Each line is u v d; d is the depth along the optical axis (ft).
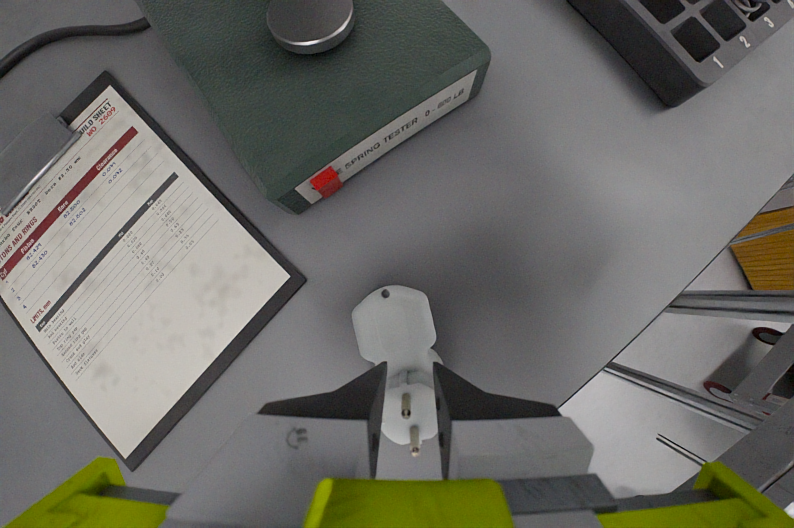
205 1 0.515
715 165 0.642
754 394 2.735
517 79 0.658
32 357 0.576
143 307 0.579
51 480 0.547
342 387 0.299
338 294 0.600
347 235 0.613
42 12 0.680
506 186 0.628
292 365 0.583
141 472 0.553
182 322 0.577
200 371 0.566
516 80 0.658
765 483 0.517
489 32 0.673
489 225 0.618
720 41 0.569
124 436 0.548
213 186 0.613
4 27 0.675
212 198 0.606
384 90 0.492
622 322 0.598
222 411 0.571
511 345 0.591
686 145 0.646
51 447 0.555
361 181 0.626
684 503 0.170
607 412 3.393
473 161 0.633
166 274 0.587
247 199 0.620
